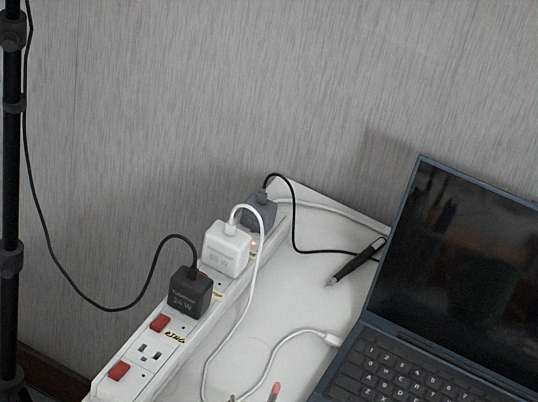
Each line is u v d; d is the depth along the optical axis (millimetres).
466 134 1507
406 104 1527
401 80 1511
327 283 1499
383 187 1618
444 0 1421
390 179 1605
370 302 1442
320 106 1595
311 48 1551
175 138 1758
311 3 1514
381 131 1569
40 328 2183
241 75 1633
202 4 1599
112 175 1868
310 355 1423
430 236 1384
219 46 1624
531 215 1328
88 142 1854
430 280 1402
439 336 1421
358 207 1659
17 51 1416
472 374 1416
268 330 1441
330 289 1504
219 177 1758
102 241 1966
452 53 1454
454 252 1379
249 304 1435
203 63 1654
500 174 1515
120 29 1695
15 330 1736
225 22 1597
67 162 1902
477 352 1408
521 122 1460
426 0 1433
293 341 1435
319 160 1647
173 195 1826
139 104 1756
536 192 1504
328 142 1622
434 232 1380
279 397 1372
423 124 1531
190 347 1377
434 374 1411
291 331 1446
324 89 1577
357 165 1619
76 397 2219
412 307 1422
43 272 2089
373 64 1518
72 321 2125
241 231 1433
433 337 1424
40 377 2241
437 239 1382
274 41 1574
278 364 1406
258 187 1730
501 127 1477
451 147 1529
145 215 1881
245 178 1733
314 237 1567
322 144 1629
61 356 2199
